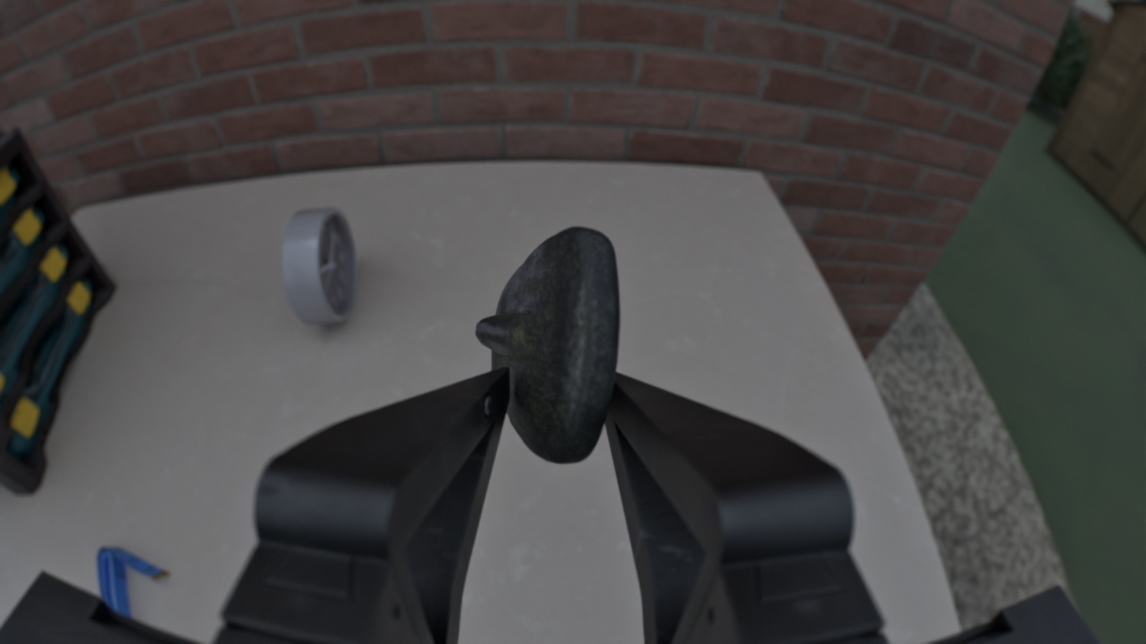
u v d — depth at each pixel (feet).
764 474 0.191
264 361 1.638
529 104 2.525
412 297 1.879
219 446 1.393
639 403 0.308
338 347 1.700
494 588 1.196
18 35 1.523
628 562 1.258
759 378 1.688
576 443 0.327
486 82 2.411
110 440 1.341
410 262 2.012
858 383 1.683
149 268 1.961
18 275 1.226
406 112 2.507
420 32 2.156
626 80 2.430
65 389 1.452
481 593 1.184
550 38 2.235
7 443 1.028
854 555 1.251
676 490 0.228
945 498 3.955
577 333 0.328
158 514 1.201
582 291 0.327
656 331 1.814
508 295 0.497
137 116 2.205
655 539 0.292
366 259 2.018
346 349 1.696
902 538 1.275
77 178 2.432
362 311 1.821
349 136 2.583
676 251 2.124
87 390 1.466
